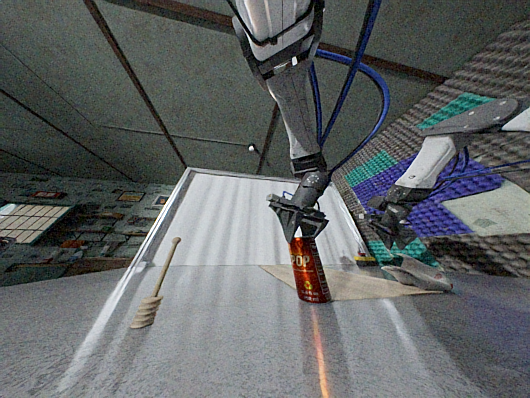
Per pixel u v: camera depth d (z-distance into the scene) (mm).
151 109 1218
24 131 1464
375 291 227
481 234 785
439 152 312
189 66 936
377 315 147
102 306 165
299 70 190
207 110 1229
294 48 151
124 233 1801
